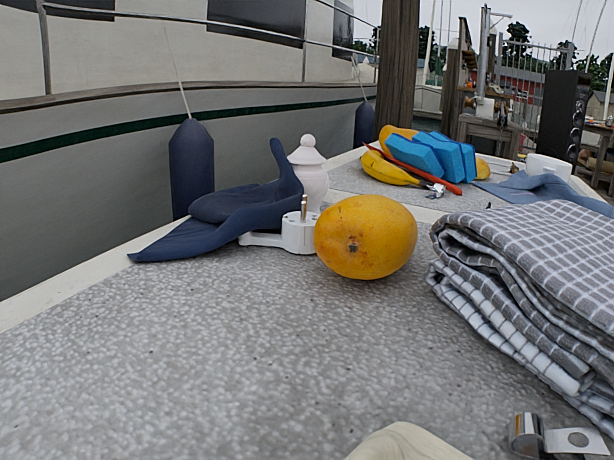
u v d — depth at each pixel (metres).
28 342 0.176
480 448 0.135
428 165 0.556
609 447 0.129
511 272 0.185
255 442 0.141
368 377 0.184
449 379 0.181
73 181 1.266
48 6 0.937
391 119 2.156
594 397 0.136
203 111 1.729
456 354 0.200
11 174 0.994
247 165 2.429
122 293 0.241
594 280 0.156
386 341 0.213
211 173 1.566
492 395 0.166
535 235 0.196
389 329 0.224
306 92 2.518
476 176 0.594
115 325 0.206
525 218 0.226
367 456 0.103
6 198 1.016
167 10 1.850
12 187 1.020
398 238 0.248
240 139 2.158
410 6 1.882
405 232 0.255
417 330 0.223
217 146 2.000
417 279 0.285
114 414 0.143
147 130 1.483
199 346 0.199
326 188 0.383
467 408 0.159
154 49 1.861
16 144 0.960
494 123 2.414
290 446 0.141
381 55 2.078
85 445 0.123
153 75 1.912
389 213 0.253
